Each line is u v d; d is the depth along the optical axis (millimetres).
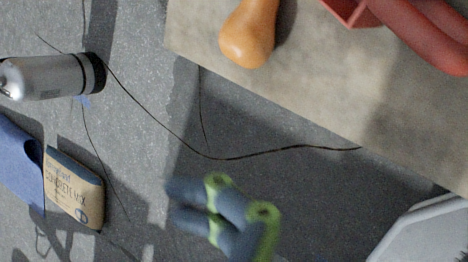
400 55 496
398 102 511
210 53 660
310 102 580
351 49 528
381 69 513
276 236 233
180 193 255
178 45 695
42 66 1946
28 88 1907
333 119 567
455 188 498
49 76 1960
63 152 2540
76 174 2382
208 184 251
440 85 479
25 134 2700
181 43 690
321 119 577
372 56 515
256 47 546
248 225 223
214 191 249
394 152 529
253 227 220
